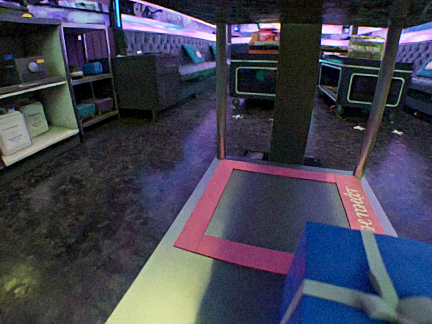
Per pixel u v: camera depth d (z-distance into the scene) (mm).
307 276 199
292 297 227
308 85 702
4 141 966
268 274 357
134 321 277
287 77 718
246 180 662
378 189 845
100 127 1778
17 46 1221
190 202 569
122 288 495
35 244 604
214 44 5115
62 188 928
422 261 195
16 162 999
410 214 676
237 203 560
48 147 1200
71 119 1362
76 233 673
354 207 500
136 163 1167
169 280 353
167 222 745
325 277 194
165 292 329
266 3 346
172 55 1884
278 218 498
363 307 160
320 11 378
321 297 174
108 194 899
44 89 1357
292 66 697
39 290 463
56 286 478
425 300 151
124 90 1870
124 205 832
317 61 662
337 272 197
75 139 1407
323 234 252
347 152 1211
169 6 362
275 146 838
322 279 193
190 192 915
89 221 735
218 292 329
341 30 5594
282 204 546
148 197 884
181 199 871
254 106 2308
